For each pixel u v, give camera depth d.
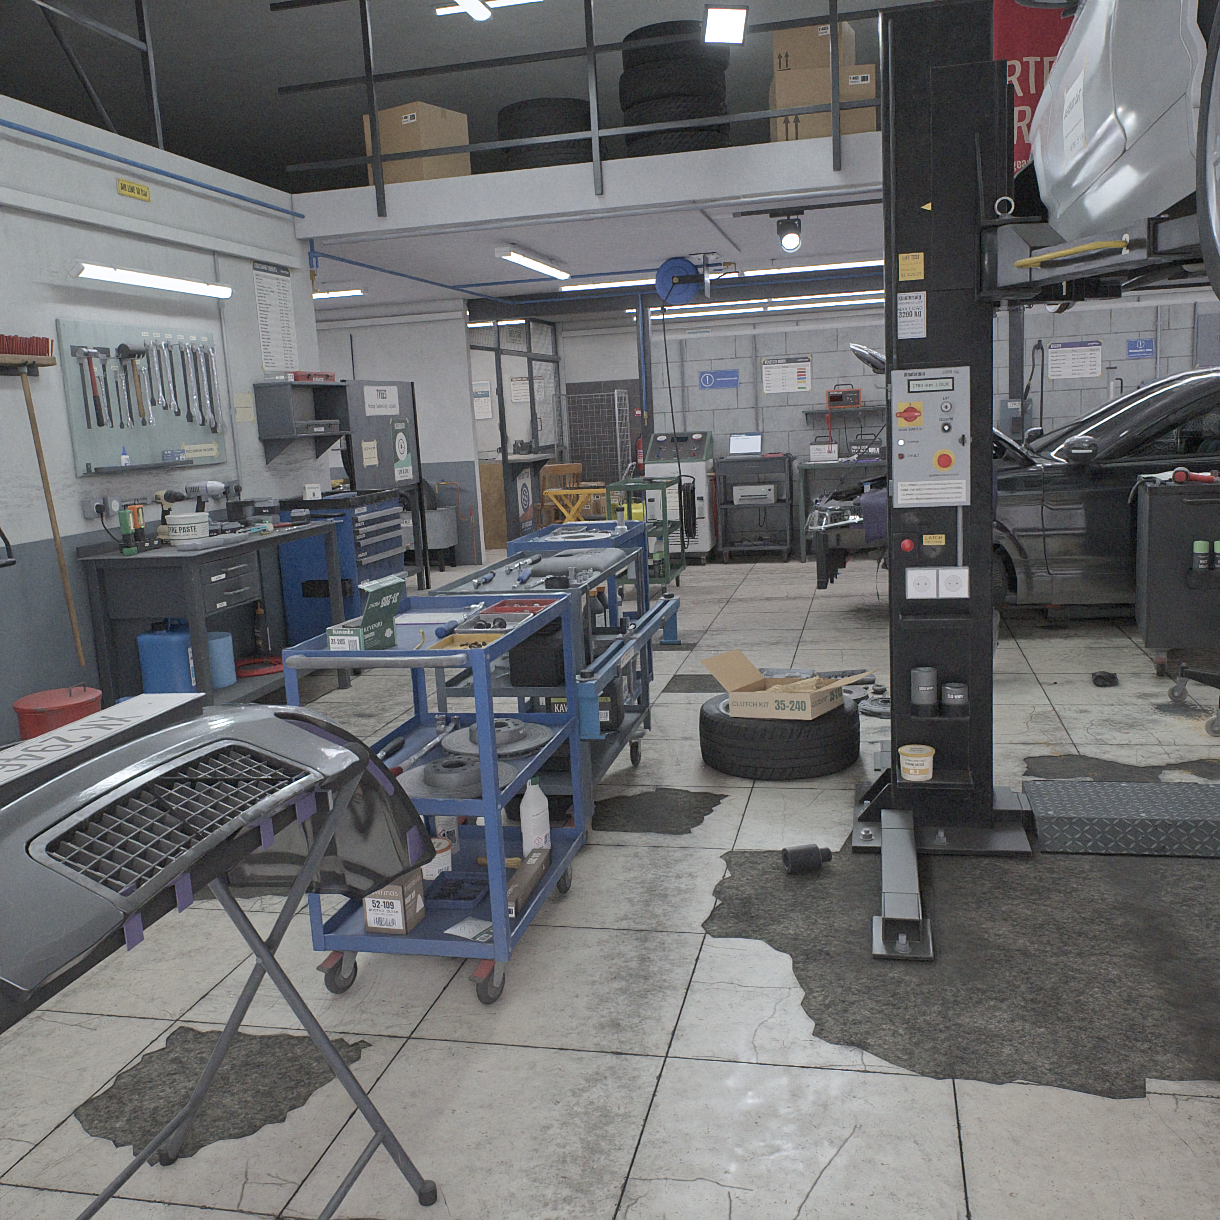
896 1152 2.147
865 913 3.157
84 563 4.964
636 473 14.005
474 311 10.833
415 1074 2.494
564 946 3.054
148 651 5.015
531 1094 2.396
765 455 10.006
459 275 9.004
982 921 3.071
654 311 13.348
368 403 8.620
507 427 14.447
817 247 8.547
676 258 8.644
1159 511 5.354
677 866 3.544
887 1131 2.210
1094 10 3.095
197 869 1.448
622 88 6.714
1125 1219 1.942
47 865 1.286
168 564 4.843
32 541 4.666
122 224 5.193
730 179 6.219
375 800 2.353
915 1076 2.383
